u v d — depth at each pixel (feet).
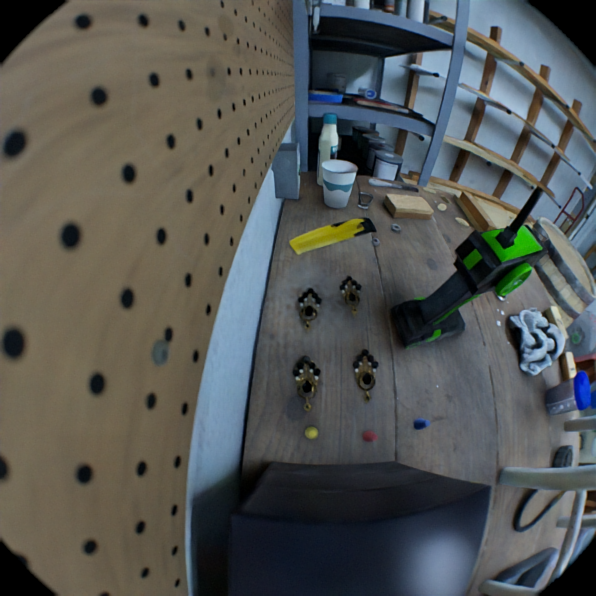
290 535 0.197
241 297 0.753
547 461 0.419
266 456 0.690
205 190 0.288
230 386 0.650
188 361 0.280
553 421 0.546
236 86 0.287
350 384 0.841
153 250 0.194
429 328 0.832
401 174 4.043
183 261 0.258
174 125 0.171
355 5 0.578
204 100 0.208
